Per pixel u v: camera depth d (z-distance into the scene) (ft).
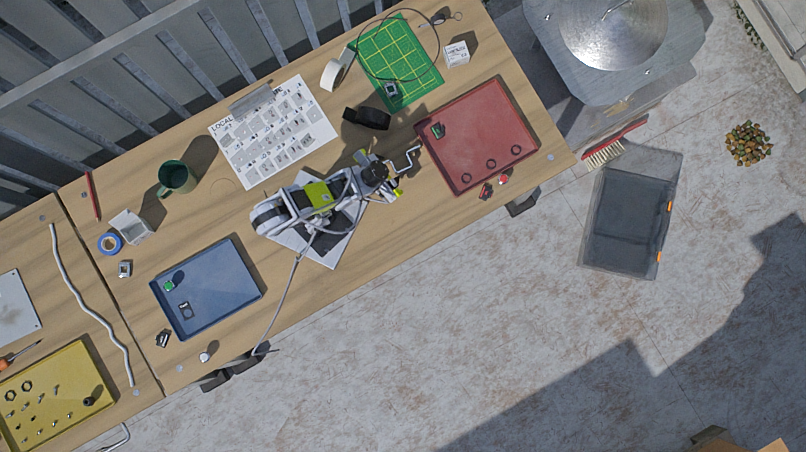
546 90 8.931
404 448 9.639
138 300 7.202
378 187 6.876
